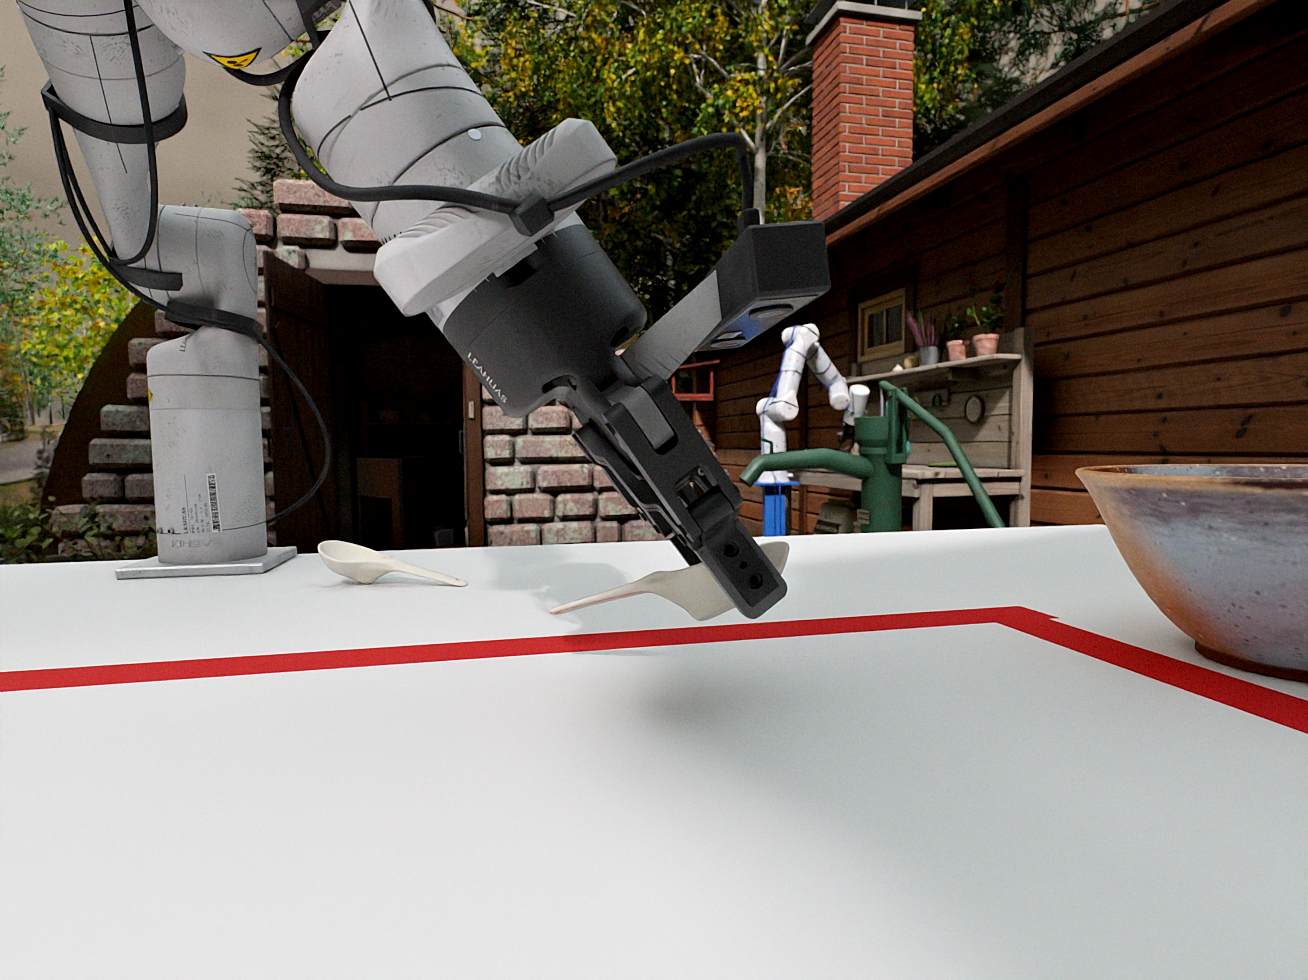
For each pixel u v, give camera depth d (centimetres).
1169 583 37.8
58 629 49.0
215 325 67.3
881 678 37.0
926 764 27.1
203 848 21.9
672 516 28.7
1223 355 266.4
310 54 32.4
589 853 21.4
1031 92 267.7
